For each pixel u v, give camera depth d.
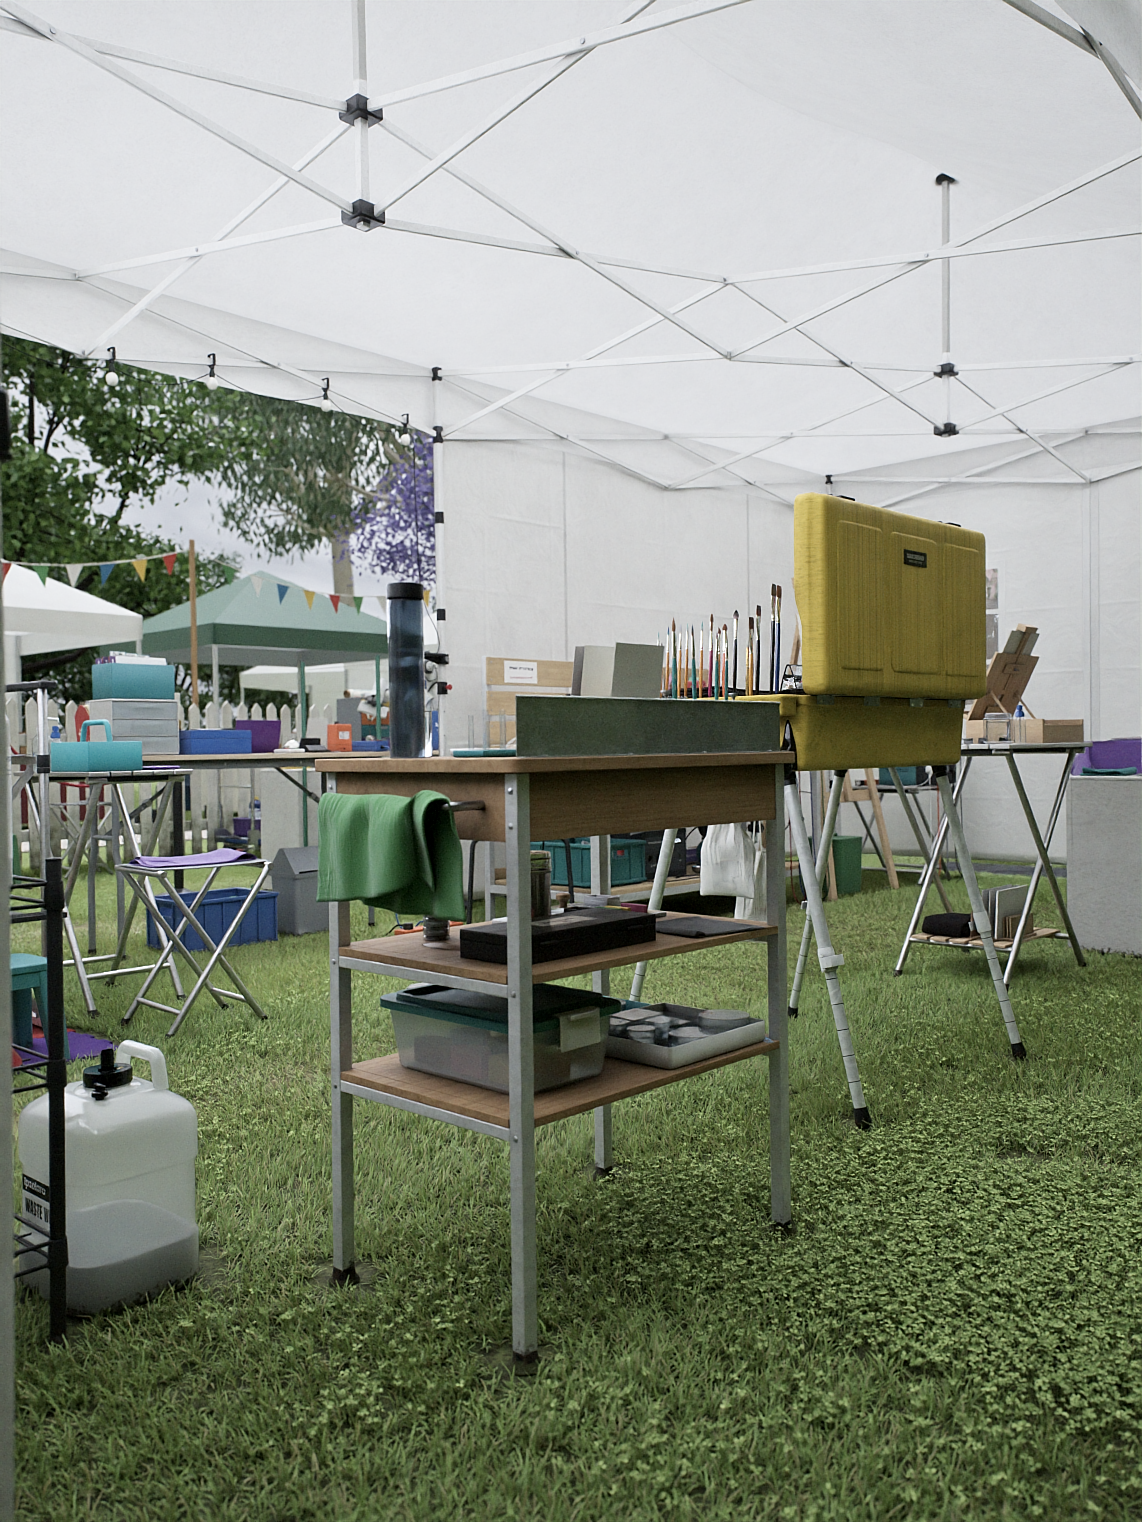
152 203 3.929
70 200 3.832
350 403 4.901
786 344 5.852
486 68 2.733
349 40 3.624
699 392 6.013
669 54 3.977
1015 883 6.419
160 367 4.328
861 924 5.014
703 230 4.805
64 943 4.837
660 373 5.732
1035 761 6.557
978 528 6.747
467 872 5.314
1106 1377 1.450
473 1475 1.306
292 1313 1.636
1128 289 5.416
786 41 3.525
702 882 3.034
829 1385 1.446
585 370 5.512
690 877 5.158
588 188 4.362
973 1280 1.717
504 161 4.150
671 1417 1.405
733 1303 1.688
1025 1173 2.122
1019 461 6.602
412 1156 2.268
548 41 3.813
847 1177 2.100
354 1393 1.416
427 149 3.190
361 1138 2.391
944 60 3.287
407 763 1.619
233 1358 1.560
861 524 2.557
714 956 4.315
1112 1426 1.389
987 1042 3.054
